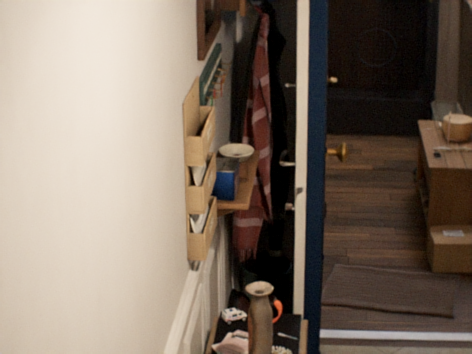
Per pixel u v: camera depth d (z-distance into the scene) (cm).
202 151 232.1
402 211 531.7
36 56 112.4
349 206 539.0
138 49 173.6
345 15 727.1
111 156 154.8
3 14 99.8
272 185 338.1
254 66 297.5
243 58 358.4
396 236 502.1
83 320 139.0
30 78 110.5
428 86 631.1
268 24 304.6
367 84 747.3
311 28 265.3
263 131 308.4
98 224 147.2
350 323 420.6
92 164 142.3
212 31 269.7
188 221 240.0
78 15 130.8
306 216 288.2
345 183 570.4
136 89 173.2
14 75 104.6
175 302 226.3
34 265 114.5
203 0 245.0
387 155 613.3
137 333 180.4
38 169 115.2
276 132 329.4
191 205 238.1
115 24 154.0
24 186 109.8
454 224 482.6
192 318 252.6
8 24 101.6
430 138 510.8
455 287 446.8
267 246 388.5
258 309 236.2
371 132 648.2
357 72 744.2
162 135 202.2
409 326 416.9
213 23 274.8
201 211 238.5
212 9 271.0
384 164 598.7
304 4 262.9
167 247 212.8
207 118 254.0
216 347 265.8
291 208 309.4
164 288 210.2
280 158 307.0
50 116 119.5
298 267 295.4
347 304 434.3
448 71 625.3
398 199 547.3
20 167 108.1
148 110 185.5
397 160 605.1
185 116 229.1
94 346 146.0
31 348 113.6
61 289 126.8
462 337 405.9
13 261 106.4
